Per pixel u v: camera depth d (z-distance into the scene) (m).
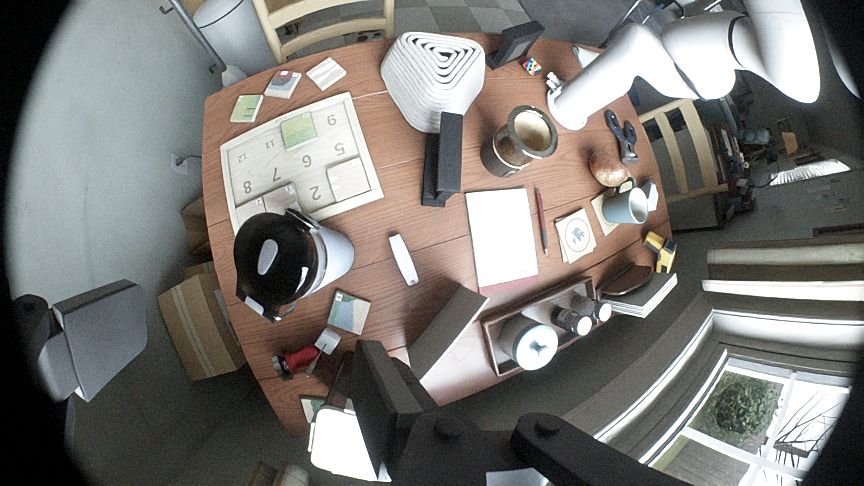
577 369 0.500
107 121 0.217
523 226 0.480
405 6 1.268
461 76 0.379
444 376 0.436
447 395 0.434
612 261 0.538
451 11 1.336
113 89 0.204
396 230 0.437
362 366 0.058
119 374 0.174
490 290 0.456
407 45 0.358
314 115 0.412
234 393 0.624
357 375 0.061
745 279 0.303
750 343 0.244
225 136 0.372
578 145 0.538
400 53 0.370
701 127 0.549
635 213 0.485
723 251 0.370
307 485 0.191
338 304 0.397
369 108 0.440
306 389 0.378
